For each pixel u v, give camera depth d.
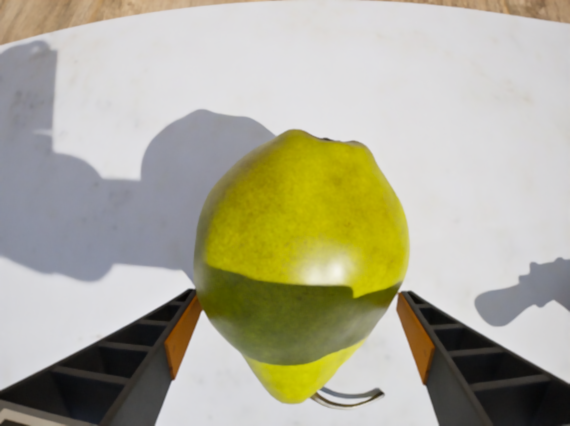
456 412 0.064
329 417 0.125
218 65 0.175
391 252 0.091
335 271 0.083
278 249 0.082
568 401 0.057
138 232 0.155
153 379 0.078
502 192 0.139
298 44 0.172
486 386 0.063
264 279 0.083
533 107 0.147
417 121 0.153
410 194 0.144
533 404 0.063
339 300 0.085
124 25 0.194
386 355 0.129
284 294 0.083
